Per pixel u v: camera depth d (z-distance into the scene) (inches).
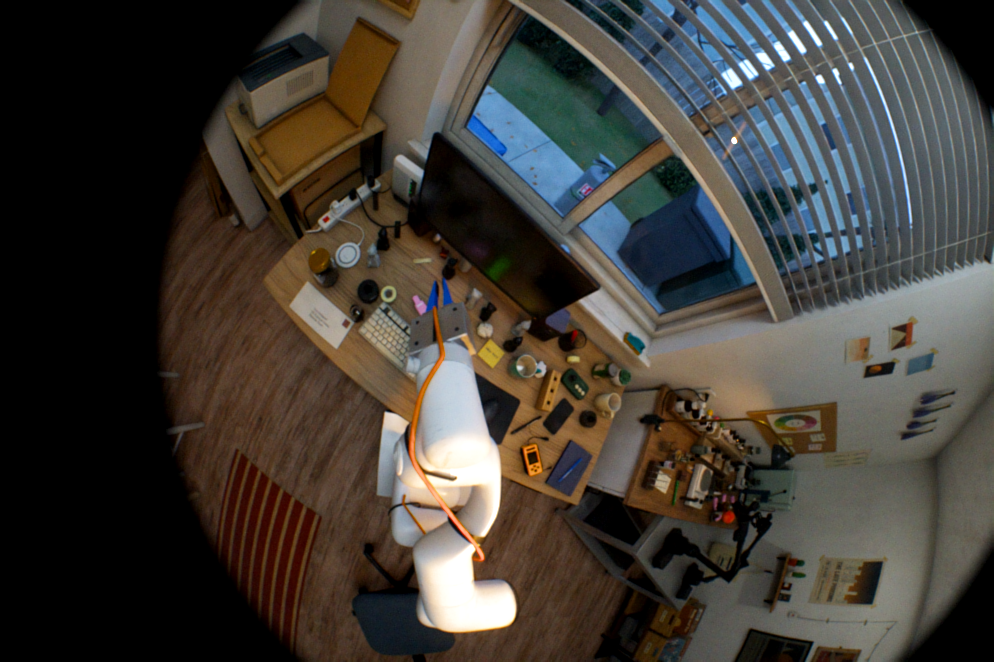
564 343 43.51
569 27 11.75
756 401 43.95
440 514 15.98
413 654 13.86
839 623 20.82
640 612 64.67
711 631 45.48
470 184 18.29
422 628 18.45
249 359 19.92
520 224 20.38
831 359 28.05
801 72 8.89
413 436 7.75
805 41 7.00
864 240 16.82
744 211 20.85
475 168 16.87
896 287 16.97
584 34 12.20
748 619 42.03
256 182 13.01
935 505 20.98
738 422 53.70
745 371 38.32
